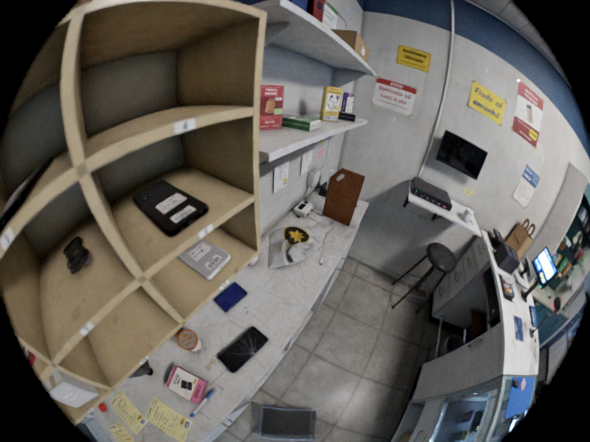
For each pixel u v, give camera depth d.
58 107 0.074
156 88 0.237
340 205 0.957
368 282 1.733
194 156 0.343
